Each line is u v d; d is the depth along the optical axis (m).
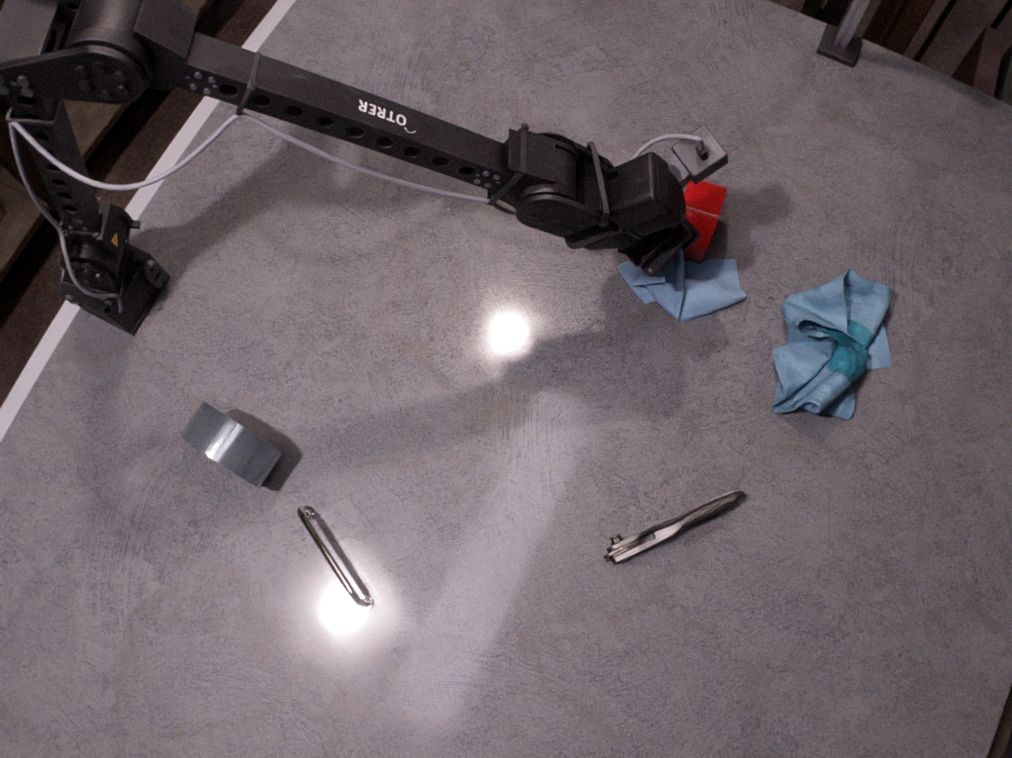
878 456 0.919
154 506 0.913
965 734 0.812
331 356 0.970
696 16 1.132
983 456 0.915
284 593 0.880
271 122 1.083
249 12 2.240
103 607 0.875
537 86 1.092
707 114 1.074
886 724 0.821
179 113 2.126
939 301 0.981
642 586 0.878
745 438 0.929
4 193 1.796
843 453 0.921
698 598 0.872
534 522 0.903
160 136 2.103
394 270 1.005
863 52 1.111
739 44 1.115
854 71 1.099
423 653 0.858
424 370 0.962
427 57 1.113
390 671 0.852
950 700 0.826
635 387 0.951
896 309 0.979
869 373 0.952
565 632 0.863
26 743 0.822
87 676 0.849
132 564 0.891
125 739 0.826
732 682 0.842
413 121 0.645
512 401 0.948
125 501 0.915
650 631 0.862
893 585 0.870
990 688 0.827
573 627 0.865
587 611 0.870
